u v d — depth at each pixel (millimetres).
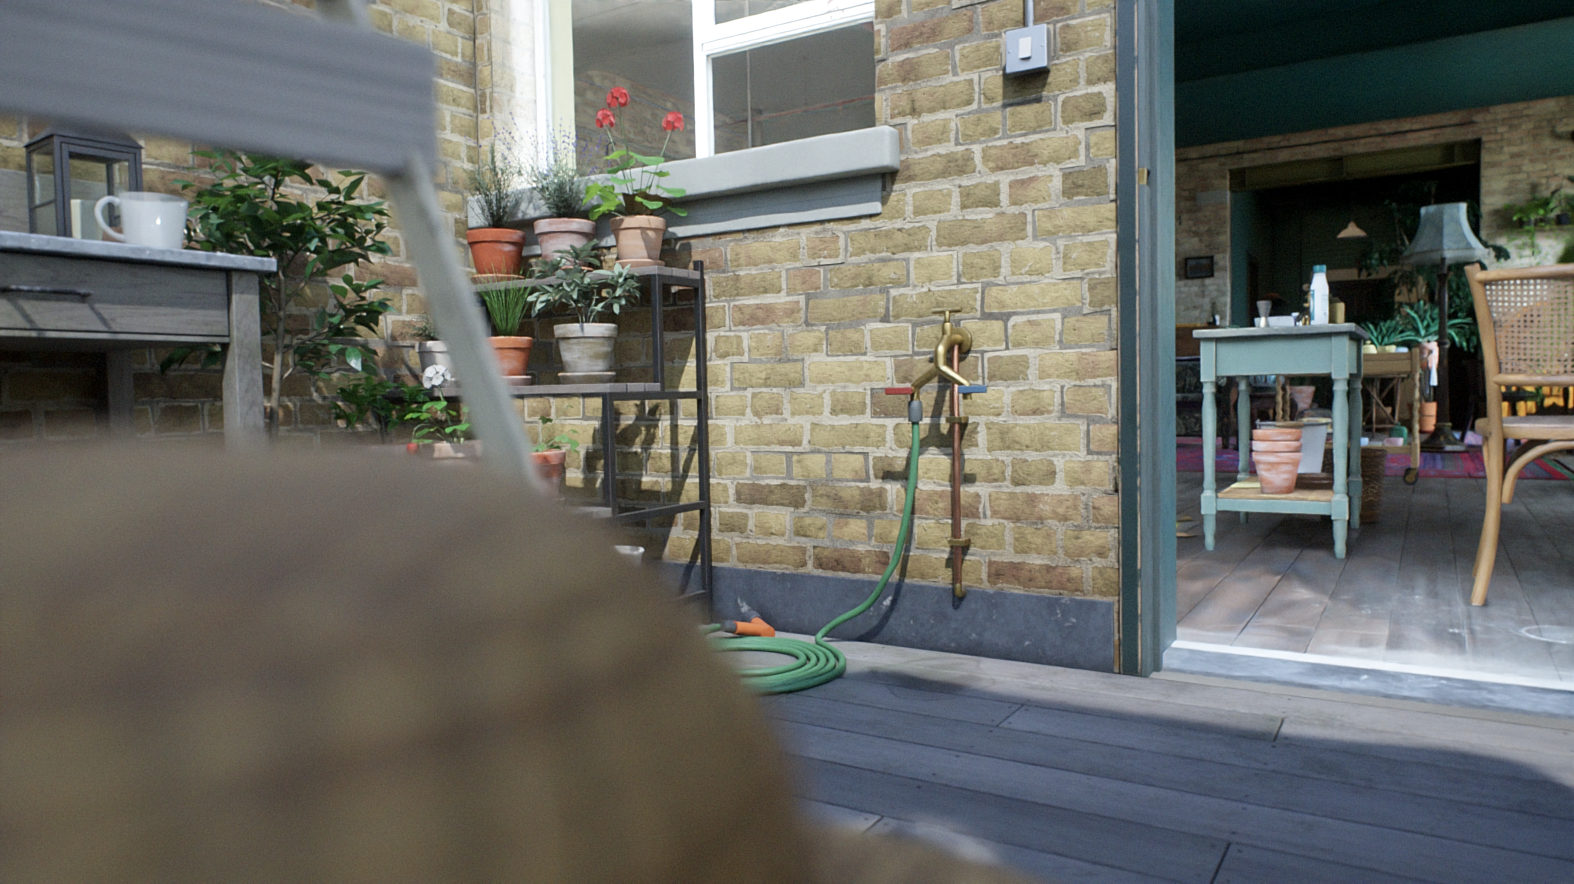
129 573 92
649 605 132
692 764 113
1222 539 3924
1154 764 1614
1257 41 8598
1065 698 1964
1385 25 8102
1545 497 5056
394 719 93
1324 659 2208
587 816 98
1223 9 8132
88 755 81
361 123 393
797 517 2537
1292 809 1435
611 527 150
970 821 1417
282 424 2547
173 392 2326
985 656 2282
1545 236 11004
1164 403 2277
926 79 2303
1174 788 1518
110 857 78
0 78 310
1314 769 1580
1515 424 2683
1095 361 2131
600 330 2414
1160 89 2229
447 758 94
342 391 2570
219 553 97
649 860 100
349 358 2238
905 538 2382
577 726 105
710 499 2671
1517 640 2333
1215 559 3484
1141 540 2094
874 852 267
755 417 2588
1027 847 1337
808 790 1539
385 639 98
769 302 2550
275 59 369
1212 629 2499
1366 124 11831
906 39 2323
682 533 2728
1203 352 3645
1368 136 11803
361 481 117
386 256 2796
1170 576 2338
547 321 2950
